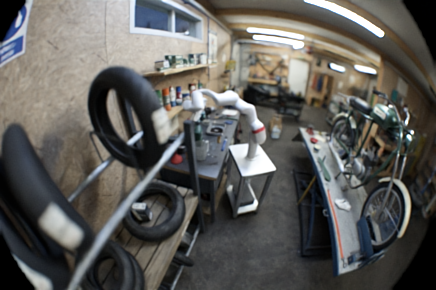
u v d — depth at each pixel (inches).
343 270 15.02
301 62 204.14
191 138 29.63
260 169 48.37
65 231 4.87
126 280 13.08
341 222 28.70
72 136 18.55
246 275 38.53
